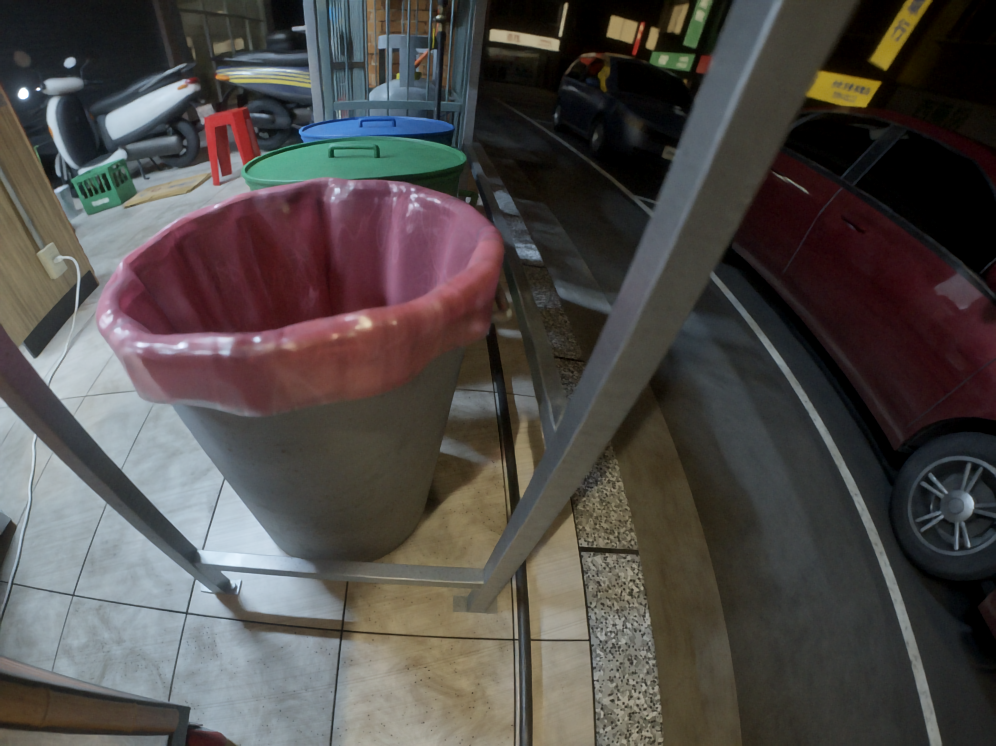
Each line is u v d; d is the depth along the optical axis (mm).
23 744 198
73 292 1161
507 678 621
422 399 379
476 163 733
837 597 868
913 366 860
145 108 1725
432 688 615
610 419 237
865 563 923
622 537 740
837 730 683
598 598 683
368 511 526
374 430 374
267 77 1715
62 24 1837
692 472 1073
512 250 470
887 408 1029
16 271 866
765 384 1335
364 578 553
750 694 760
